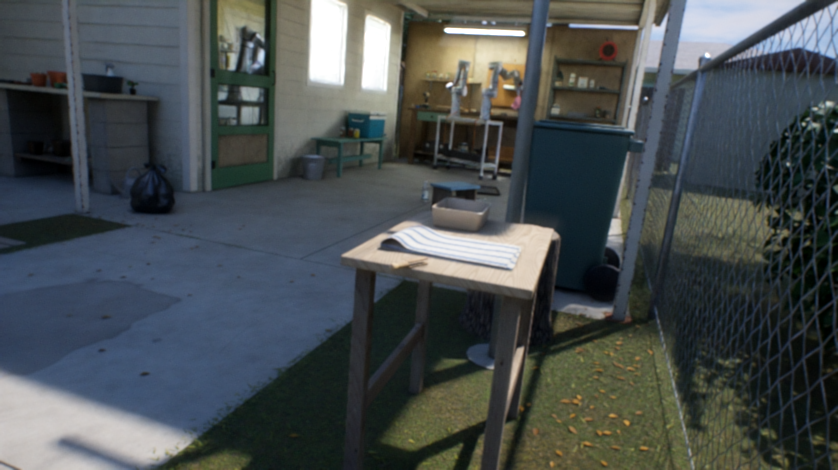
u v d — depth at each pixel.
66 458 1.292
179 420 1.476
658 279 2.538
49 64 4.860
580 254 2.773
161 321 2.079
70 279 2.423
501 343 1.060
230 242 3.231
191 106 4.437
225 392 1.632
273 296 2.435
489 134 8.430
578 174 2.677
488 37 8.139
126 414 1.482
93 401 1.528
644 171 2.341
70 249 2.839
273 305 2.332
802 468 1.507
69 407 1.491
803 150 2.086
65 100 4.881
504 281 1.021
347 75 6.908
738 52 1.641
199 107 4.539
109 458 1.305
